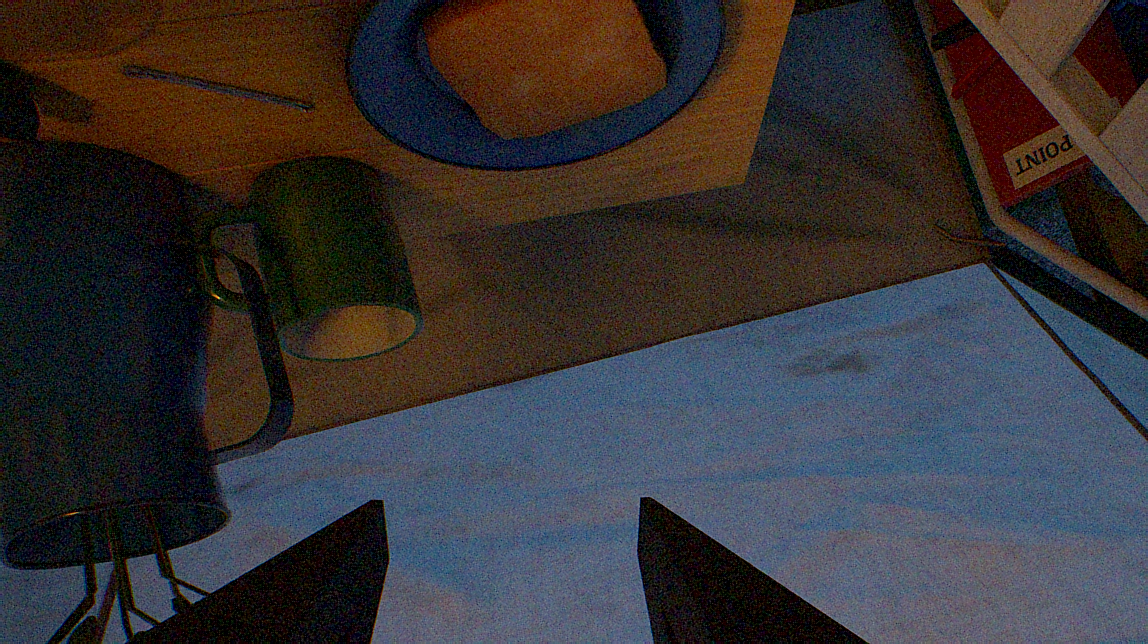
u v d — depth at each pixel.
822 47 1.539
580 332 1.409
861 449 1.024
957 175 1.515
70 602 1.024
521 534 0.977
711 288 1.443
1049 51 0.704
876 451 1.019
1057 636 0.743
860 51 1.543
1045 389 1.103
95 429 0.499
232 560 1.050
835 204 1.489
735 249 1.458
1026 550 0.839
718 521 0.934
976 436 1.022
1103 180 2.891
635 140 0.640
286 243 0.574
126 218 0.524
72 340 0.500
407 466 1.178
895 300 1.409
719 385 1.232
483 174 0.660
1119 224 2.113
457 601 0.885
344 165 0.596
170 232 0.546
